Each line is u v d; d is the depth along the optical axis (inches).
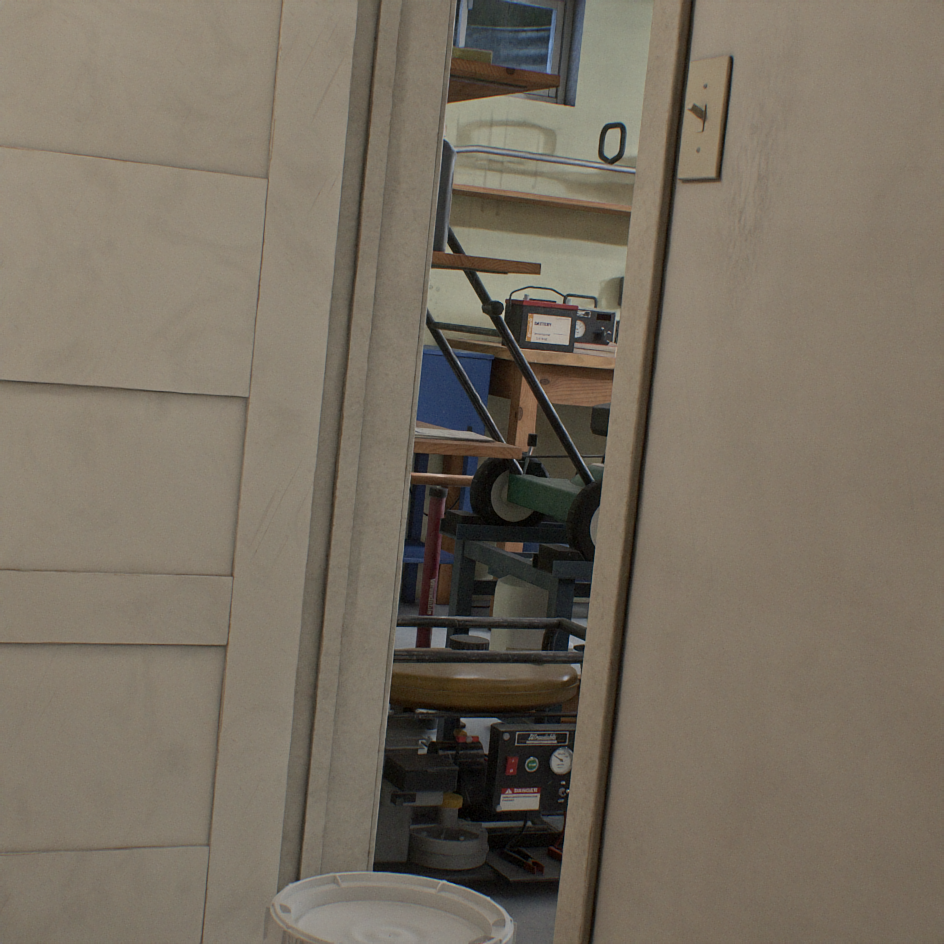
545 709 138.20
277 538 102.54
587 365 221.50
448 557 225.22
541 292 244.97
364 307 104.23
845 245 58.84
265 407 101.24
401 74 103.80
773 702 61.22
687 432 67.14
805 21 61.55
